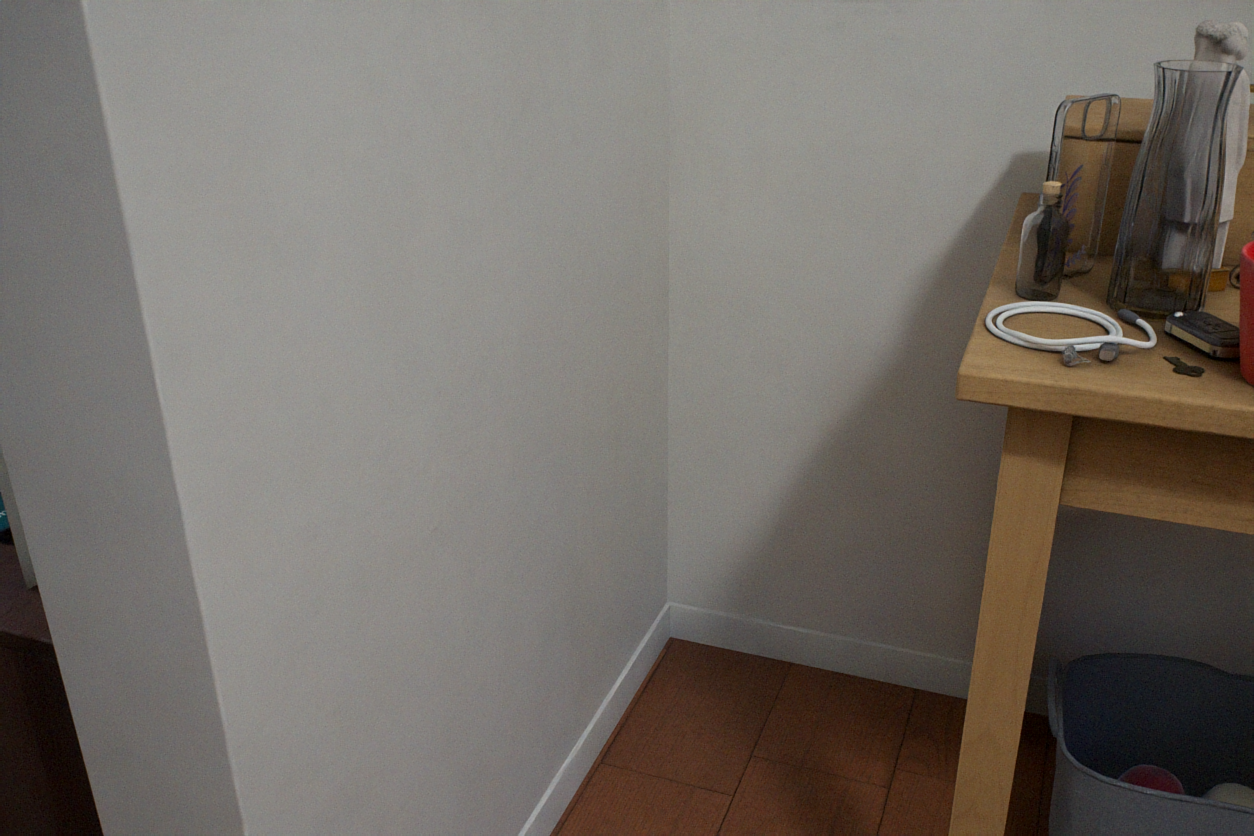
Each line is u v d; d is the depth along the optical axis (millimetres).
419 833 1180
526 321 1237
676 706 1742
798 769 1621
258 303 825
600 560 1559
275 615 898
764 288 1609
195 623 826
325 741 991
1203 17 1303
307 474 910
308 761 971
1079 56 1361
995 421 1573
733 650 1866
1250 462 928
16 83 687
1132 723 1535
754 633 1839
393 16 927
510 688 1341
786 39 1466
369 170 928
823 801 1565
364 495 991
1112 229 1183
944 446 1613
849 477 1681
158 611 835
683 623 1879
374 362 975
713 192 1578
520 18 1126
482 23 1060
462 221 1078
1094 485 980
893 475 1656
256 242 813
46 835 1150
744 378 1675
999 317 1019
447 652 1179
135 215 706
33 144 701
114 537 819
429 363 1060
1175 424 887
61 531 835
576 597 1496
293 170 839
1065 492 991
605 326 1452
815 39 1454
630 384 1568
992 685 1079
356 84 895
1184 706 1504
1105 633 1643
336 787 1018
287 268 849
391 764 1104
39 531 844
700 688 1780
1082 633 1655
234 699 866
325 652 970
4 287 757
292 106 828
